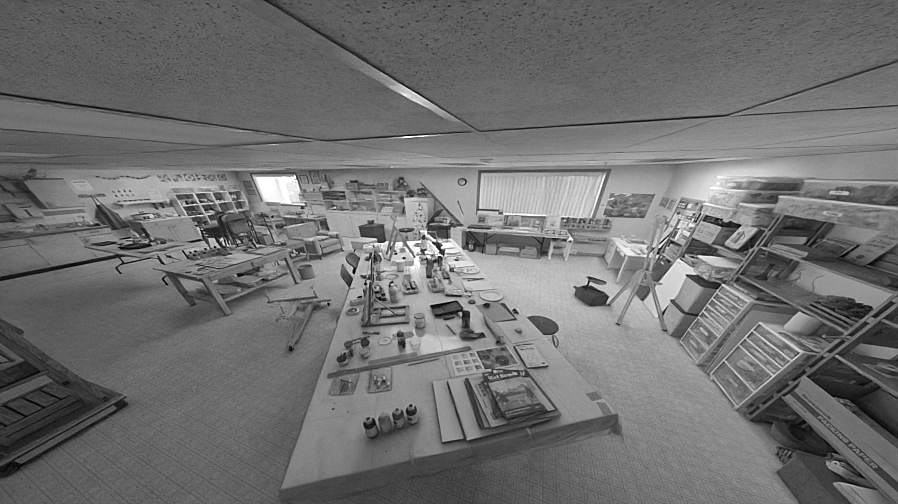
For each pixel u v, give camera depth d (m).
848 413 1.253
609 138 0.927
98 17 0.200
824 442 1.517
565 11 0.197
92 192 5.195
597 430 1.236
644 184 4.296
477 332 1.841
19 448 1.489
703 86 0.373
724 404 1.890
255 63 0.285
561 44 0.247
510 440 1.107
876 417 1.348
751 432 1.687
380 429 1.147
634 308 3.229
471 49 0.256
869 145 1.233
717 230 2.426
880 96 0.423
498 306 2.192
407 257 3.496
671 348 2.493
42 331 2.835
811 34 0.233
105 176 5.311
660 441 1.634
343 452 1.053
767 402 1.690
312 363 2.328
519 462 1.521
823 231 1.779
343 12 0.196
